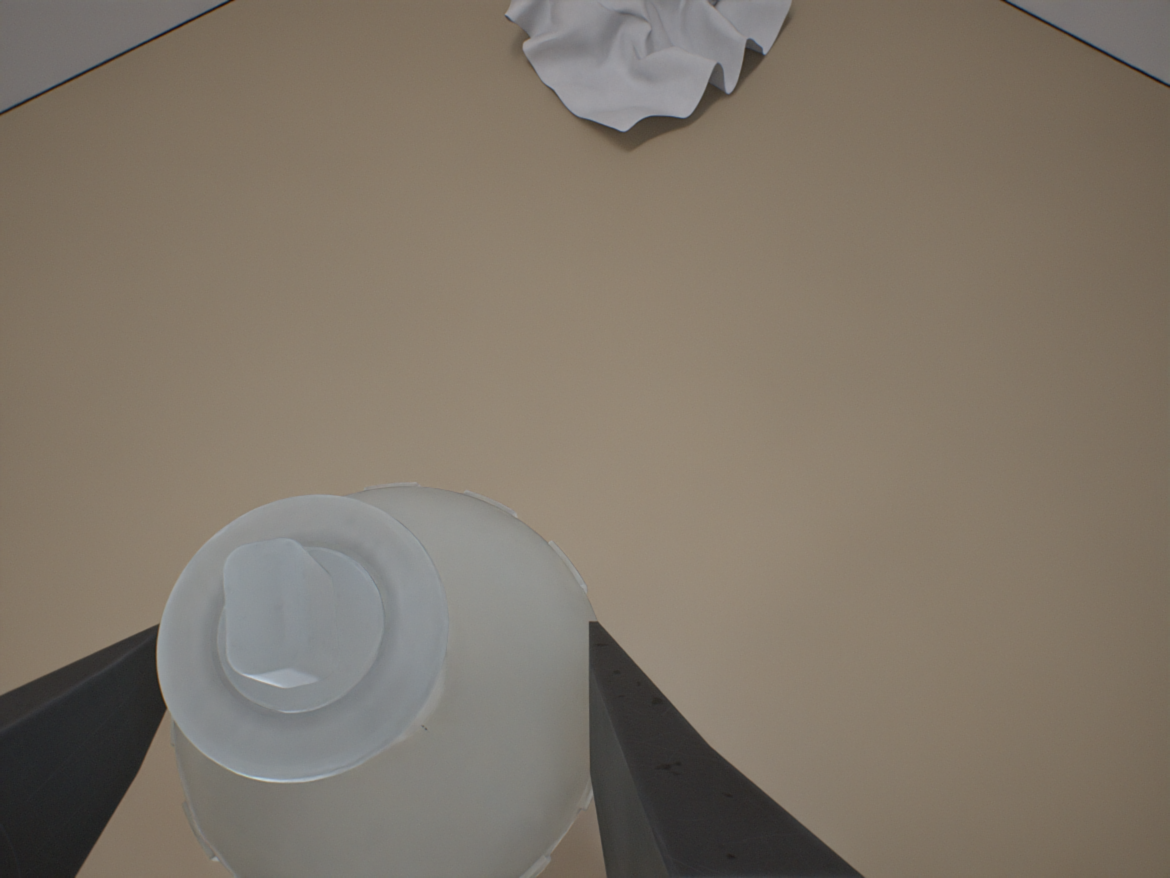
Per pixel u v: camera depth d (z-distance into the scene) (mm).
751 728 262
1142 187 375
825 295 346
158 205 372
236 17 437
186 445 312
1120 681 269
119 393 323
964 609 281
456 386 325
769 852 69
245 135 394
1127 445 311
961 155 386
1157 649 274
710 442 312
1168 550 291
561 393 323
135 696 112
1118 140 390
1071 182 377
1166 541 292
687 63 386
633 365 329
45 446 312
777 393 323
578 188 376
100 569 288
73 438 314
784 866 67
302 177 380
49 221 367
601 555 290
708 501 300
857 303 344
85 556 291
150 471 307
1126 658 272
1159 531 294
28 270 354
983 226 364
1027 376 326
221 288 349
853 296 346
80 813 102
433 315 342
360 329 338
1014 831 248
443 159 386
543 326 339
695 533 294
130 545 293
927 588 284
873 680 269
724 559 289
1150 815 250
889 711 264
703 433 314
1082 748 259
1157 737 260
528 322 340
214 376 327
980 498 301
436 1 443
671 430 315
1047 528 295
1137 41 407
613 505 300
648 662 272
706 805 75
